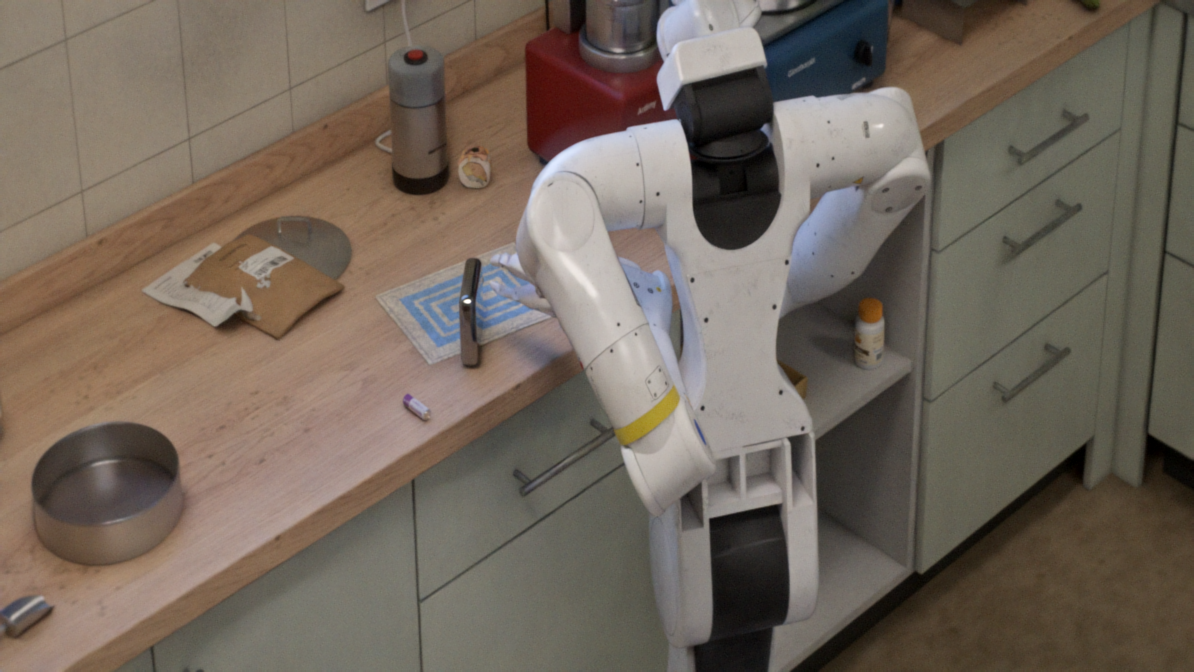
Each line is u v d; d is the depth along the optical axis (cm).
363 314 361.6
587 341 288.8
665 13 337.6
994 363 444.6
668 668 336.0
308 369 350.8
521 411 353.1
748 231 301.9
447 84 409.7
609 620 383.0
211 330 358.8
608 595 380.9
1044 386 460.2
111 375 350.2
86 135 361.5
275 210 384.6
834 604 439.4
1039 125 432.1
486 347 354.7
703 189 300.0
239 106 381.0
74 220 364.4
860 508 452.2
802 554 314.5
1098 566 467.4
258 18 378.7
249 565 319.6
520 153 397.5
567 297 289.8
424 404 343.9
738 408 308.2
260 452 335.6
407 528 342.7
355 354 353.6
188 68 371.6
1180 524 477.0
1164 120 454.4
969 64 419.1
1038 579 464.6
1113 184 456.8
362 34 395.3
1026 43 424.8
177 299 364.0
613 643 385.5
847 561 448.8
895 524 446.0
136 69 364.6
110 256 368.7
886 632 453.2
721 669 325.8
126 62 362.9
